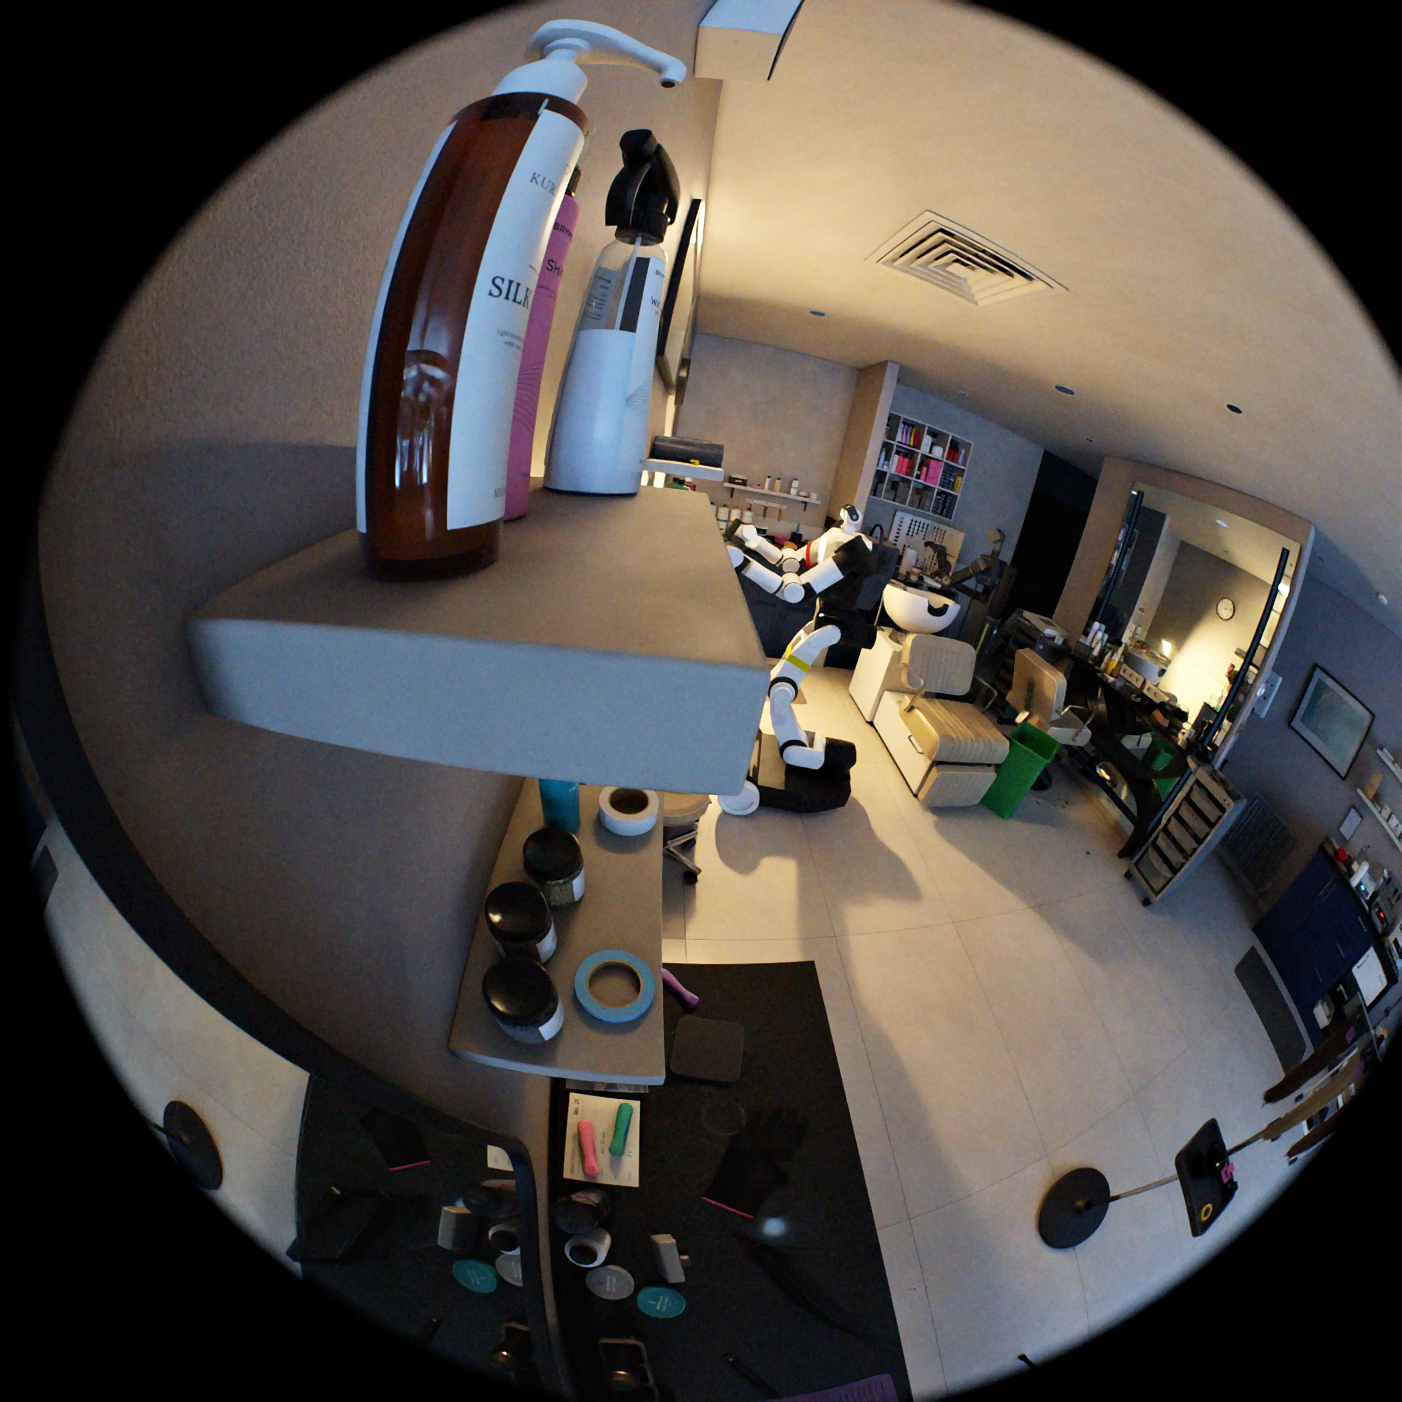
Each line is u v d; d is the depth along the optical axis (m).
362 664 0.066
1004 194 0.507
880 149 0.492
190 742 0.055
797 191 0.798
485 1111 0.226
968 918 1.803
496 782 0.350
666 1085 0.515
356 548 0.102
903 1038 1.275
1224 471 1.397
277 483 0.077
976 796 2.398
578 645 0.072
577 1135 0.408
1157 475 2.155
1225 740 1.708
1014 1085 1.061
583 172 0.163
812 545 2.006
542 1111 0.399
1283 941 1.203
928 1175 0.787
